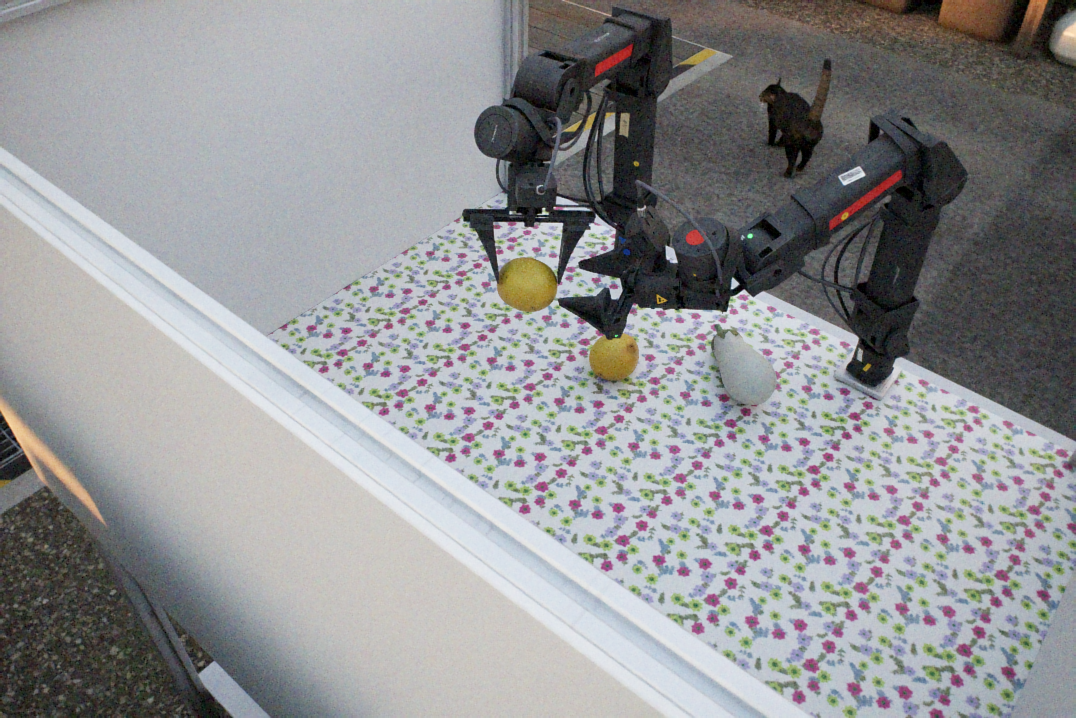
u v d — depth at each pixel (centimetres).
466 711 47.6
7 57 89.7
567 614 35.3
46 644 192.1
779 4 482.8
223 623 82.0
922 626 104.1
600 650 34.2
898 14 478.7
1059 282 300.5
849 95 401.7
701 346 140.2
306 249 137.7
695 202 330.8
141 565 96.9
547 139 105.7
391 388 131.6
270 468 47.4
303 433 42.1
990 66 432.1
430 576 40.3
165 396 53.7
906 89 408.6
